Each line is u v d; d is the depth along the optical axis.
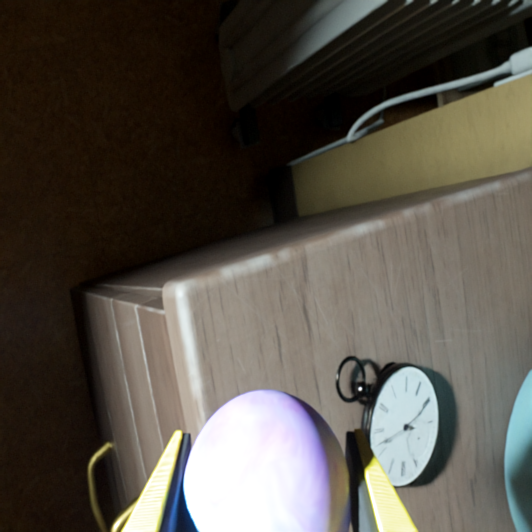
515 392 0.280
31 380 0.905
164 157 1.023
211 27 1.069
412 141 0.717
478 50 1.081
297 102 1.160
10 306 0.891
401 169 0.749
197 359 0.197
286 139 1.146
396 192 0.769
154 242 1.013
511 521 0.280
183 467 0.107
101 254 0.967
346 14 0.626
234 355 0.203
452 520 0.257
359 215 0.519
